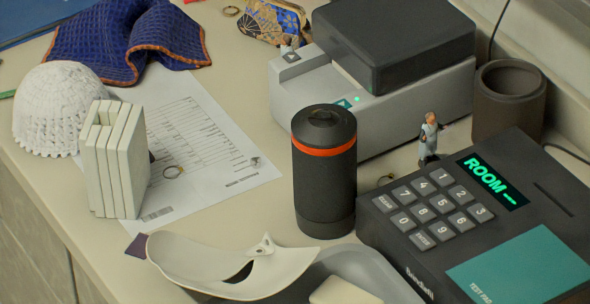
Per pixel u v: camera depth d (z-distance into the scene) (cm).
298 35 176.0
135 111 155.3
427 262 143.2
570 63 161.3
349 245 150.2
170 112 170.3
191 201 159.0
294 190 152.2
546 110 165.8
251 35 179.9
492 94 158.0
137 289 149.6
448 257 143.6
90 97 164.1
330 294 143.7
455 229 146.5
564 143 164.1
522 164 153.3
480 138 162.4
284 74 162.6
